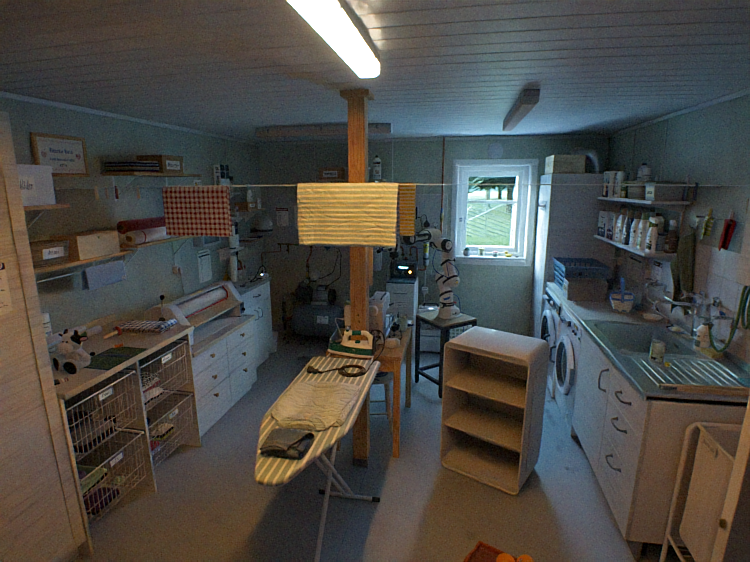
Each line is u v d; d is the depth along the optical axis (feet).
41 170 6.958
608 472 7.604
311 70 6.256
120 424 8.236
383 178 15.772
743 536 3.236
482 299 16.011
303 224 6.794
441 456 9.208
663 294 9.951
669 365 7.075
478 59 5.726
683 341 8.215
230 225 9.817
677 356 7.494
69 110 8.374
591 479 8.759
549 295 12.897
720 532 3.359
